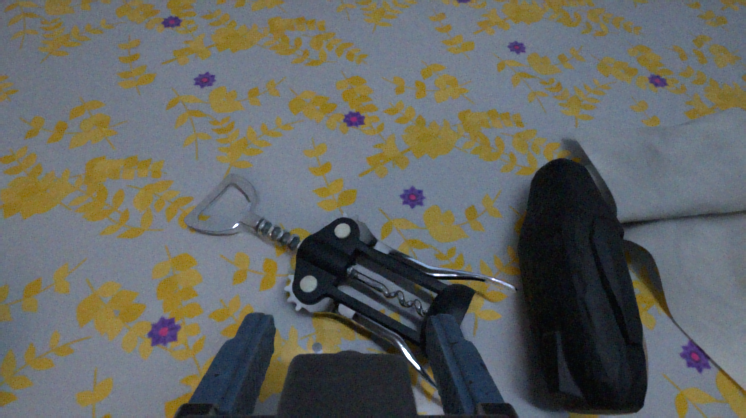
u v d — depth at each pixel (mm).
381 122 300
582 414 210
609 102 325
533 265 216
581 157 295
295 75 319
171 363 210
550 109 317
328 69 324
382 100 311
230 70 317
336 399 74
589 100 324
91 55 316
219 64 320
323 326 224
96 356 210
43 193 254
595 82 335
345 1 369
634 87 335
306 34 343
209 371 123
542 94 325
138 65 314
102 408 198
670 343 231
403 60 335
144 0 353
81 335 214
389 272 242
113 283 229
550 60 346
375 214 261
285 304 229
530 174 284
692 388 220
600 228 201
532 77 334
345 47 338
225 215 254
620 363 173
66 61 311
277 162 277
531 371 219
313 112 301
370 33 349
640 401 172
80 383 203
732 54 364
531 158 292
